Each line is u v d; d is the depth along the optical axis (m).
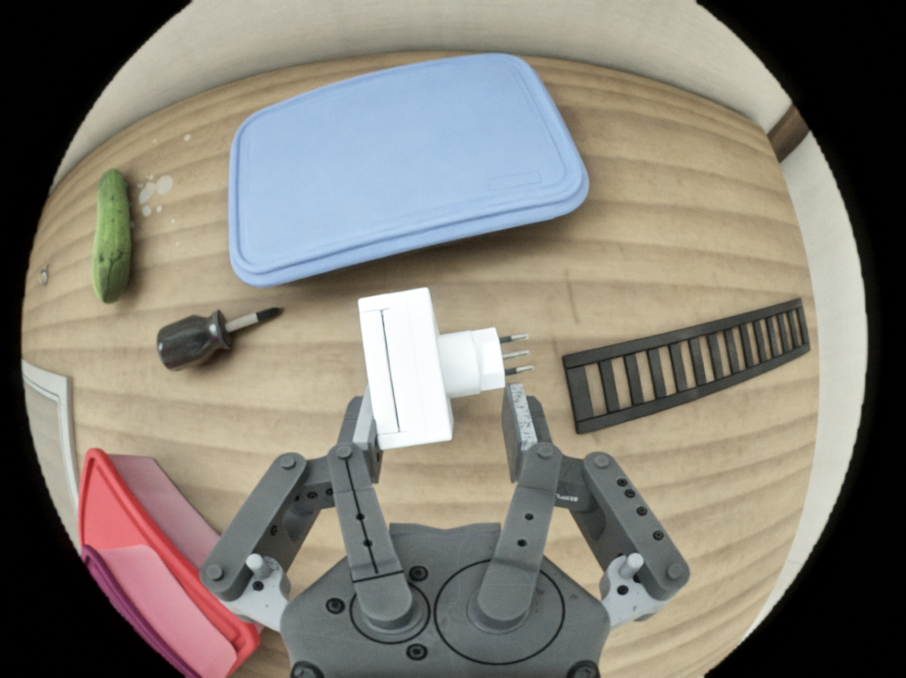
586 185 0.218
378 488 0.241
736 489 0.231
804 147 0.248
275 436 0.247
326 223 0.214
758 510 0.226
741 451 0.235
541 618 0.077
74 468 0.238
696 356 0.241
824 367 0.286
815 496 0.252
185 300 0.263
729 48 0.187
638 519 0.099
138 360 0.257
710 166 0.267
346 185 0.216
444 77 0.227
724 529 0.226
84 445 0.248
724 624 0.208
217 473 0.244
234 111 0.288
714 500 0.231
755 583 0.213
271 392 0.251
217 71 0.284
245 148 0.226
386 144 0.220
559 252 0.259
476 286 0.257
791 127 0.237
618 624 0.079
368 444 0.133
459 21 0.261
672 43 0.230
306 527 0.121
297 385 0.251
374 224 0.214
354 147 0.220
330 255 0.214
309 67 0.291
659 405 0.237
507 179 0.215
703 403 0.241
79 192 0.293
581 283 0.255
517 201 0.211
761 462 0.232
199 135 0.286
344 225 0.214
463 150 0.218
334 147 0.221
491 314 0.254
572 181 0.214
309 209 0.215
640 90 0.279
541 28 0.260
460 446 0.244
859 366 0.193
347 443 0.131
